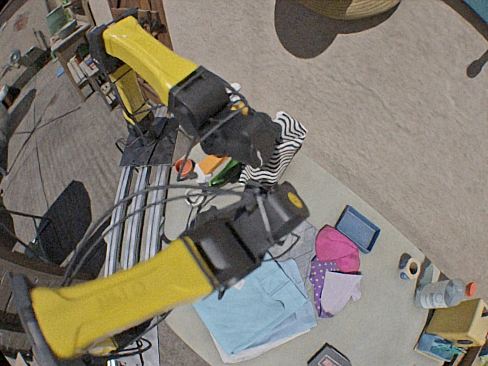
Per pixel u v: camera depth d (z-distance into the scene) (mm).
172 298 160
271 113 728
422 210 484
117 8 880
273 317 433
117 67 328
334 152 634
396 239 548
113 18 1033
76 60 1879
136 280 152
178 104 275
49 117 1861
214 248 217
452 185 356
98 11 1123
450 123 285
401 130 402
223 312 438
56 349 67
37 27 1907
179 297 165
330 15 311
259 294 468
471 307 252
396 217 594
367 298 473
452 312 322
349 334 429
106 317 117
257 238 250
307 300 477
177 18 655
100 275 1117
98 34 217
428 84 279
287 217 232
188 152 349
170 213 584
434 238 494
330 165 691
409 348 375
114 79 351
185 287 171
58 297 100
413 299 454
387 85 358
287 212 234
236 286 341
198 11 562
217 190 255
